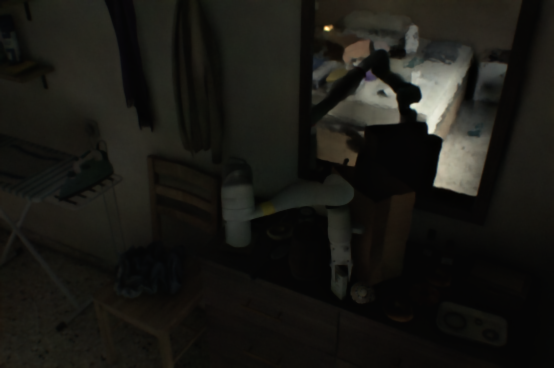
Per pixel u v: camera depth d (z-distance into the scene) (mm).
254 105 2020
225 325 2032
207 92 1985
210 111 2010
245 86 1997
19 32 2469
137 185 2600
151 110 2301
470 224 1824
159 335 2143
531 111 1550
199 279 2367
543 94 1511
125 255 2344
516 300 1607
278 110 1977
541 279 1796
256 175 2190
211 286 1955
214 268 1896
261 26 1841
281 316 1844
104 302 2249
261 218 2072
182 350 2331
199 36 1867
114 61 2264
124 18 2057
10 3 2182
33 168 2407
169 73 2148
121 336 2669
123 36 2067
